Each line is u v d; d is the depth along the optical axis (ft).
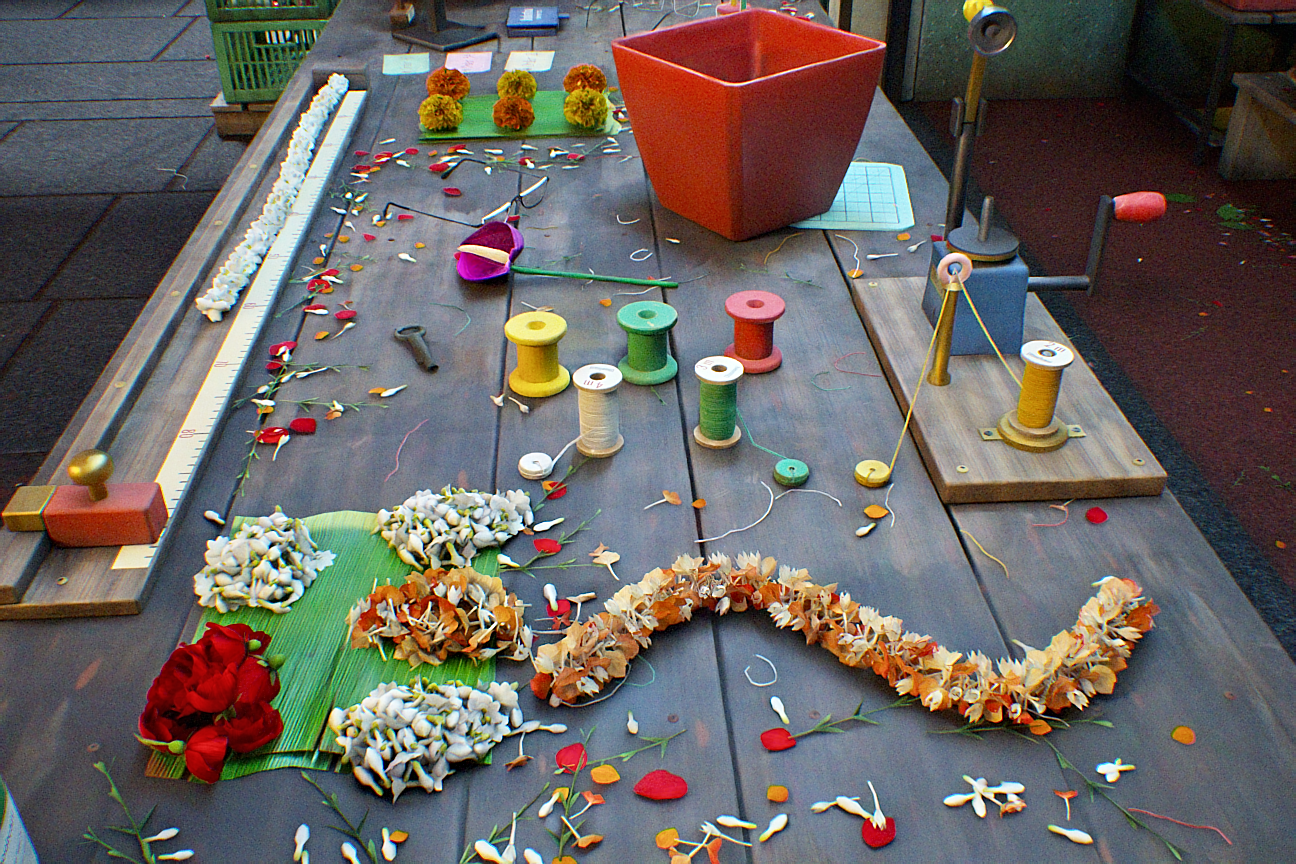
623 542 2.530
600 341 3.268
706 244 3.800
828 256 3.718
